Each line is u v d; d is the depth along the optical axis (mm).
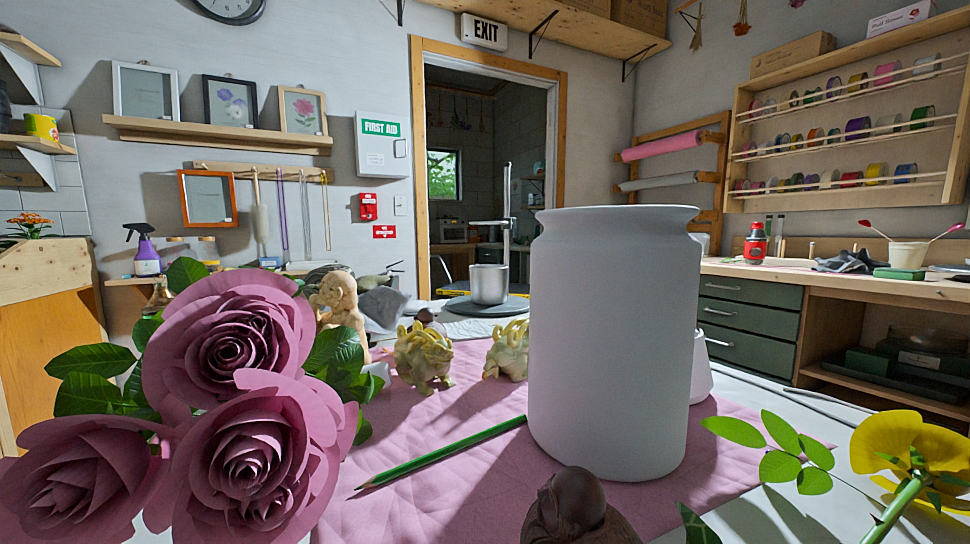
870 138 1450
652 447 255
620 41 2271
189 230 1552
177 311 160
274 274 203
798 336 1354
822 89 1672
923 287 1020
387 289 660
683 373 257
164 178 1491
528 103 3886
